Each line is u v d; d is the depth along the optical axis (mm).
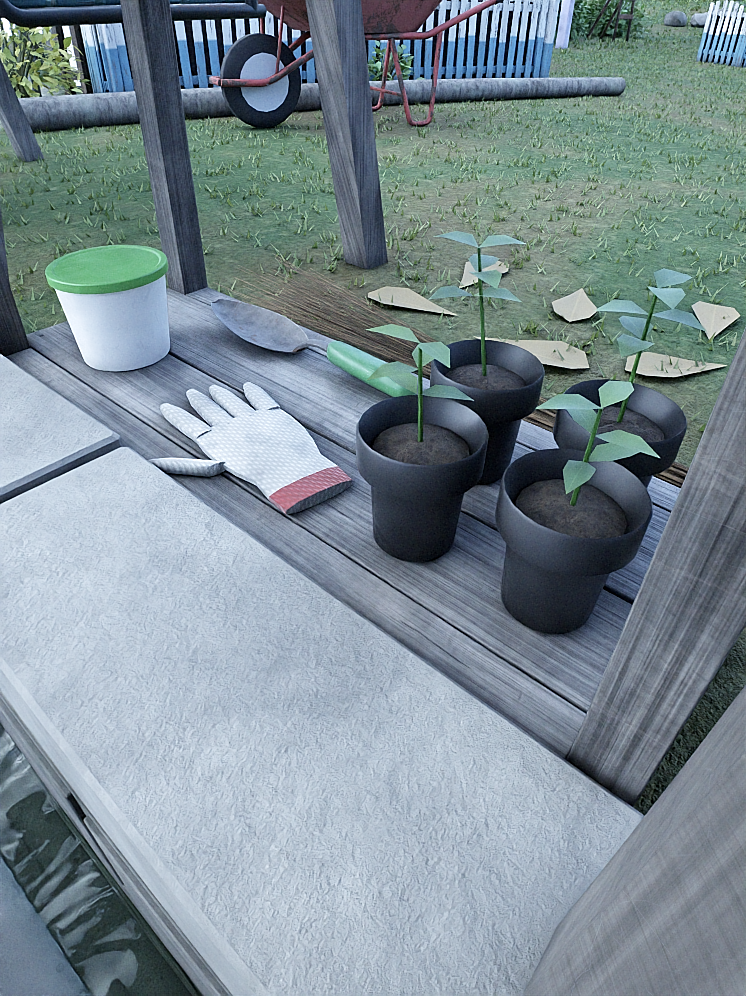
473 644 414
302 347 708
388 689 364
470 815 309
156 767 325
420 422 426
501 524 386
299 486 520
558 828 304
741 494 211
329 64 1058
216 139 2436
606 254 1427
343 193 1227
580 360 1000
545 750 336
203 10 1029
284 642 389
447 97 3317
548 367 993
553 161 2212
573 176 2035
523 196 1815
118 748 333
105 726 342
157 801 311
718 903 120
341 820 306
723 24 6362
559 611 401
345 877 286
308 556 475
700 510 224
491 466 530
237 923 270
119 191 1799
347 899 279
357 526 502
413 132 2606
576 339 1074
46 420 573
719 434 206
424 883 284
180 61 3117
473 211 1678
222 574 432
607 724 309
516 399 478
